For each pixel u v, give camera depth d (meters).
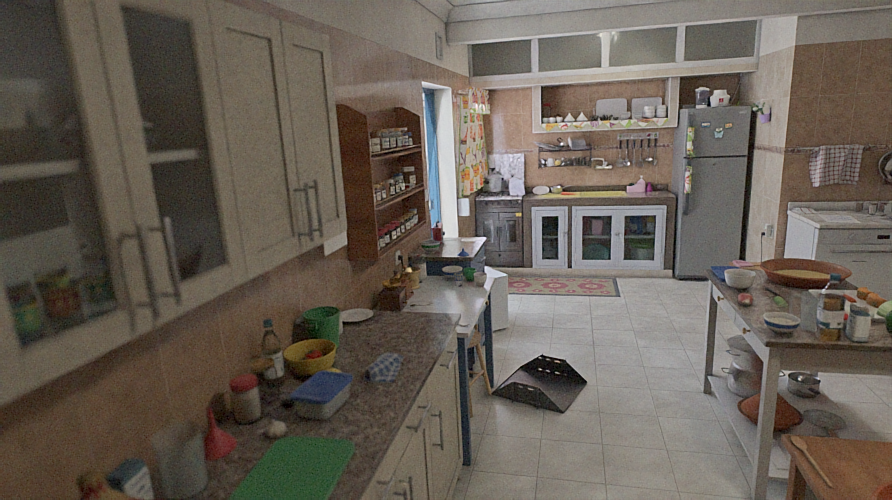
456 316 2.434
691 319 4.545
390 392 1.773
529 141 6.187
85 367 1.214
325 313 2.207
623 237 5.697
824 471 1.922
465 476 2.684
